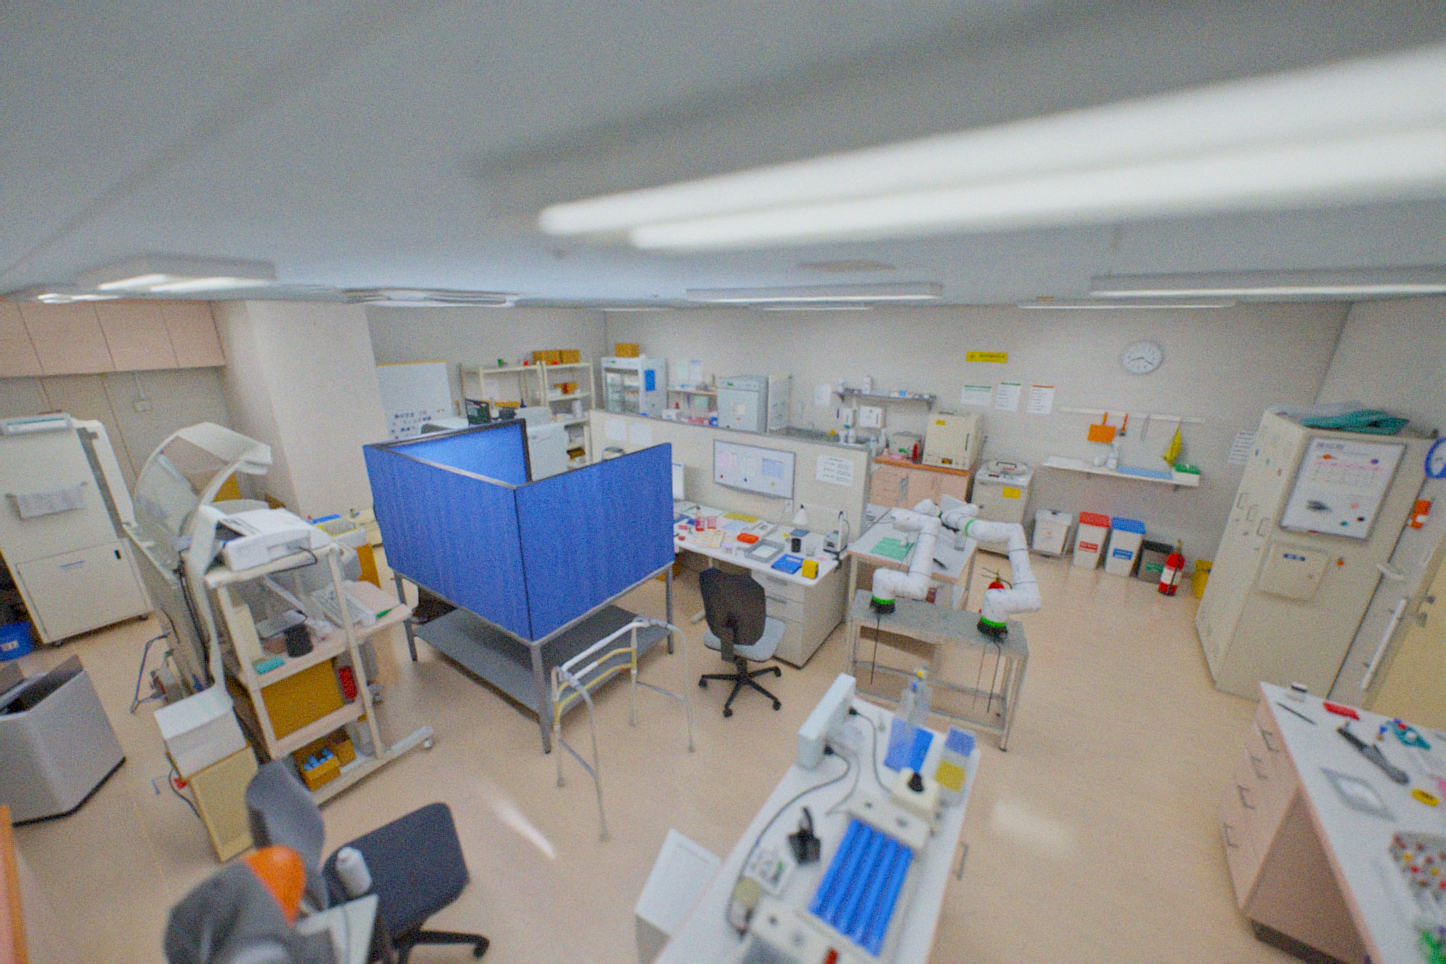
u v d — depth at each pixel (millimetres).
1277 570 3123
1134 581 4954
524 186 497
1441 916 1352
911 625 3035
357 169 530
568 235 627
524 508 2505
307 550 2308
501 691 3460
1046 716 3265
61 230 924
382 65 310
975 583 4903
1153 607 4508
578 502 2788
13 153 483
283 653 2472
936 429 5524
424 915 1779
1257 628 3305
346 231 920
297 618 2722
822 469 4051
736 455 4477
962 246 1073
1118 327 4860
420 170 533
